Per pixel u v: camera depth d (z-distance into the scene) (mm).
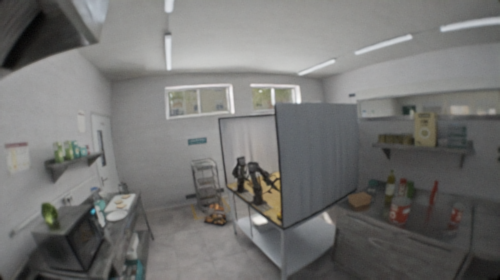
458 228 449
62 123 1165
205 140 3745
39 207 607
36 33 333
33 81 620
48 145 893
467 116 616
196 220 2879
